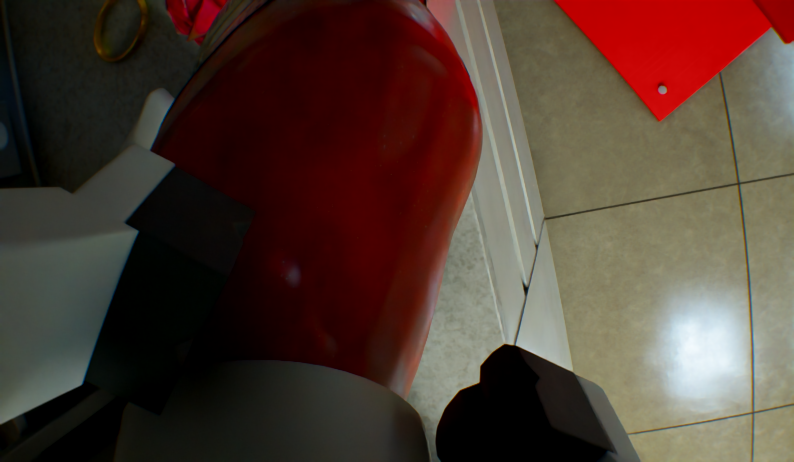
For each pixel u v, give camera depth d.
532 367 0.064
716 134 1.147
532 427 0.057
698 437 1.347
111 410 0.586
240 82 0.086
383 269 0.073
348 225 0.072
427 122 0.085
